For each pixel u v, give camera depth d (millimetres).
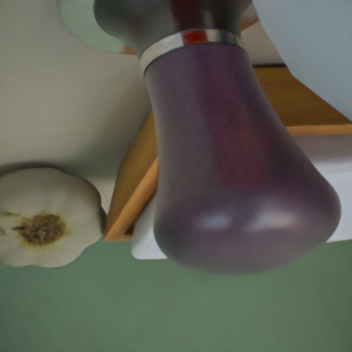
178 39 202
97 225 327
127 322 570
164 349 568
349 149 269
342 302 641
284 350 600
